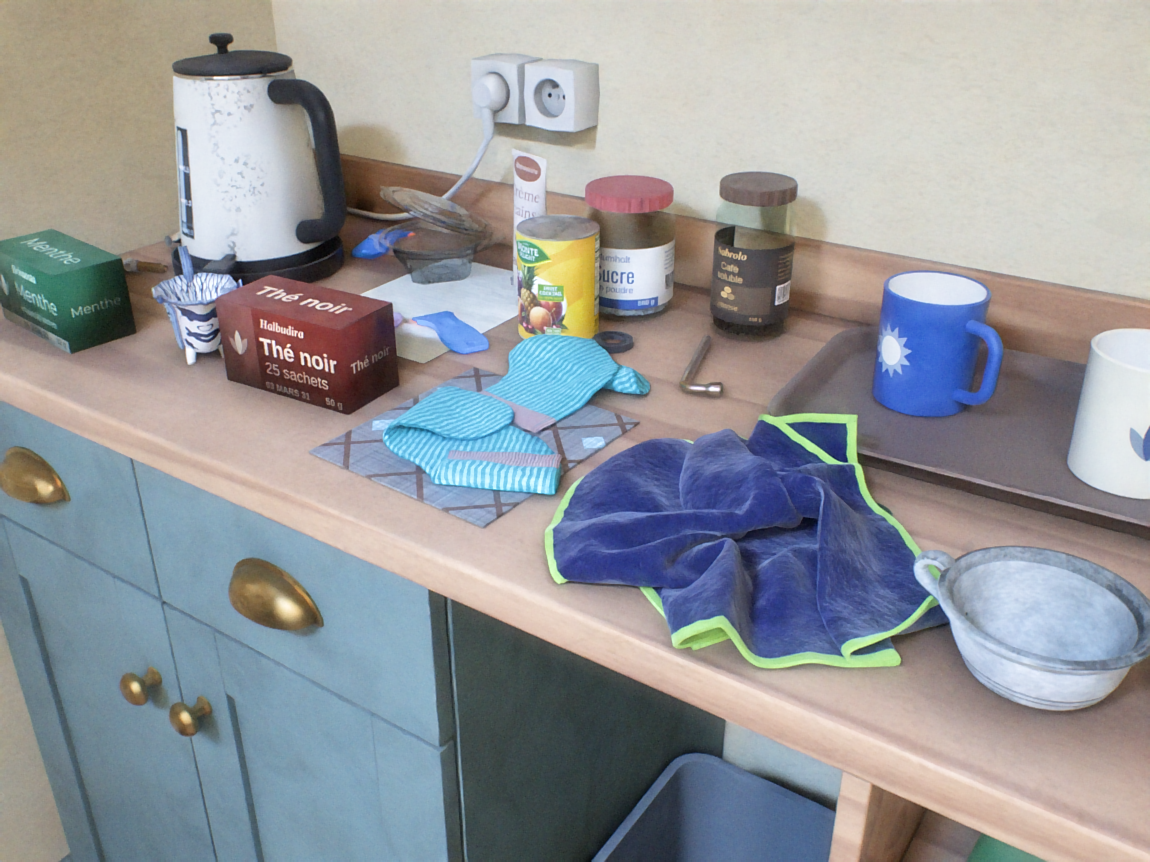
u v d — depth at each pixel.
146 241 1.275
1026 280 0.935
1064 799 0.510
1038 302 0.931
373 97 1.299
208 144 1.068
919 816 0.799
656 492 0.740
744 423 0.852
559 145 1.172
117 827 1.277
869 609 0.624
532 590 0.659
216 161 1.073
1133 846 0.486
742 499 0.686
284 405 0.886
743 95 1.030
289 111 1.091
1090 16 0.842
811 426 0.783
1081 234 0.906
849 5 0.943
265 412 0.875
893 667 0.594
